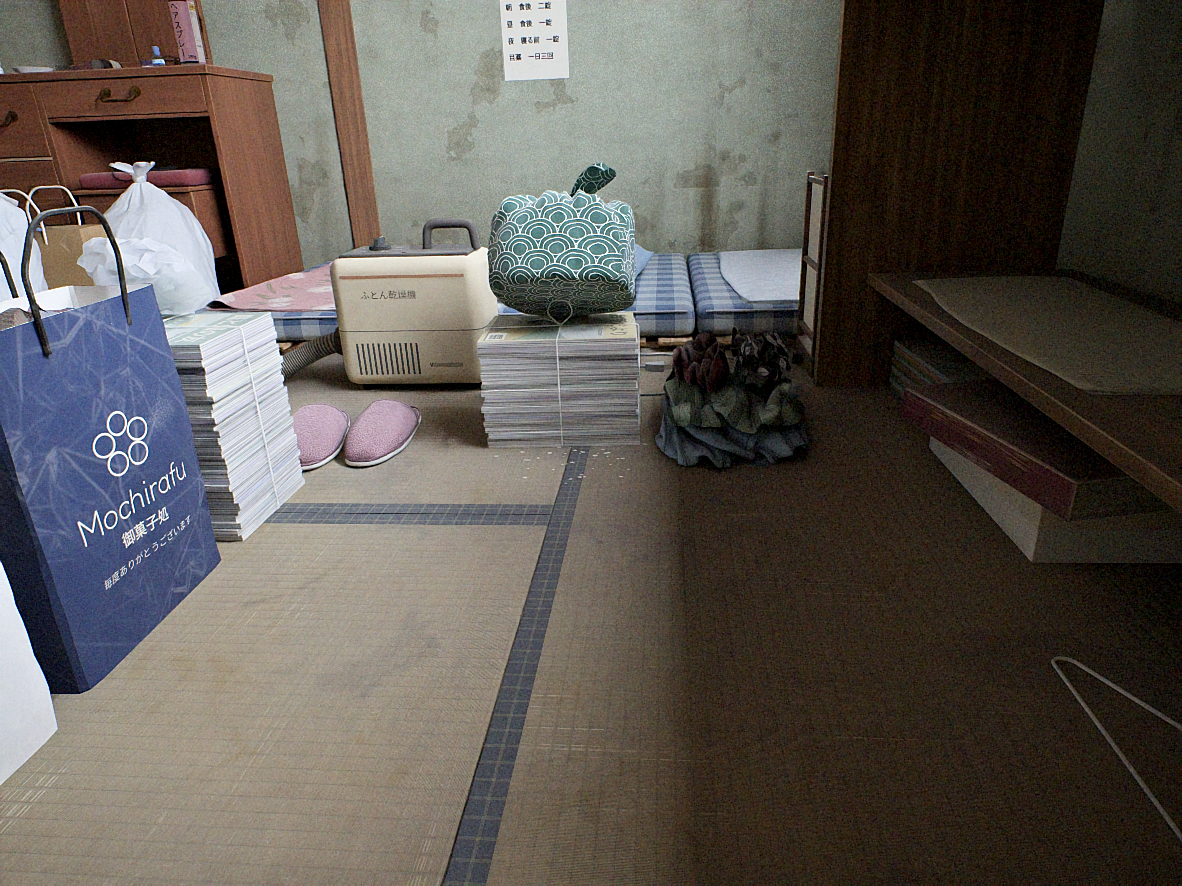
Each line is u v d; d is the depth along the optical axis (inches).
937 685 26.90
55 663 27.66
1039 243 53.37
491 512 40.59
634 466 45.63
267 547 37.88
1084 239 53.43
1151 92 46.05
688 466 45.36
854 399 55.54
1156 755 23.62
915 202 53.03
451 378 59.89
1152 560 33.72
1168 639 28.84
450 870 20.71
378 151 102.08
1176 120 43.81
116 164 78.25
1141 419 26.53
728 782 23.20
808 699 26.47
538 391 47.54
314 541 38.29
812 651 28.89
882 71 50.22
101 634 28.72
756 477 43.59
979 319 40.12
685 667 28.28
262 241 97.05
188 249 79.05
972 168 51.94
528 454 47.93
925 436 48.47
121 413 29.52
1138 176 47.33
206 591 34.28
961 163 51.88
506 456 47.75
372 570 35.49
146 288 31.33
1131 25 48.01
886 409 53.35
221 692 27.85
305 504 42.28
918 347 54.07
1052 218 52.70
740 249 102.99
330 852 21.38
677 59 95.10
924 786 22.81
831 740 24.66
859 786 22.90
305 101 100.48
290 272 104.30
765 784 23.09
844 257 54.78
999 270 54.25
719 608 31.71
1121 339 35.61
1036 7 48.20
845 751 24.20
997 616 30.54
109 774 24.35
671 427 48.95
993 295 45.65
